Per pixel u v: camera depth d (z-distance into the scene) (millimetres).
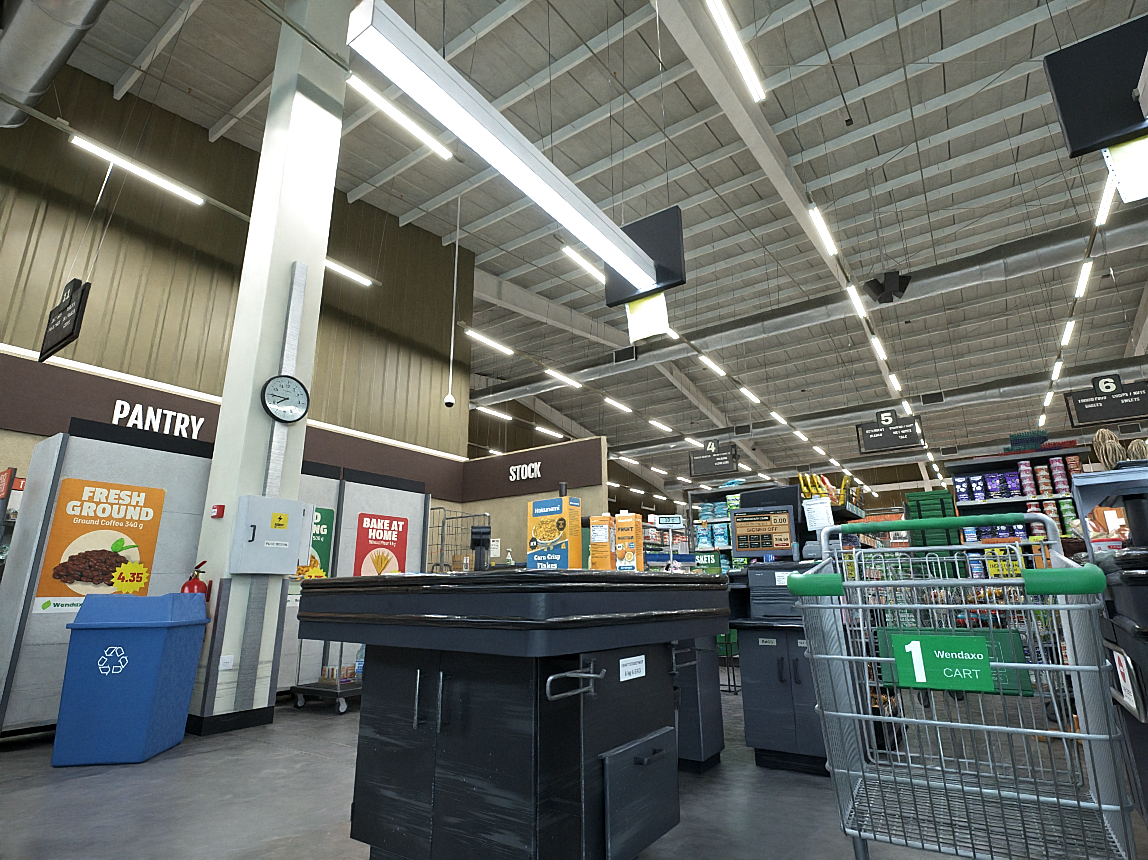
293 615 4755
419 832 1689
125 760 3026
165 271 7161
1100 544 1642
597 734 1337
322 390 8675
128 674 3119
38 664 3457
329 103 5229
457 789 1645
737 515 3451
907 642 812
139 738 3057
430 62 1876
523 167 2263
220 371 7480
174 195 7393
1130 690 1655
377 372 9562
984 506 5819
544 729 1579
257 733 3680
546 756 1568
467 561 6508
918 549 1581
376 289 9825
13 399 5746
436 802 1677
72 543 3676
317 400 8581
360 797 1853
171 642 3253
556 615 1288
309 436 8284
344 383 8976
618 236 2822
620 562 1823
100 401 6328
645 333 3164
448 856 1613
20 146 6177
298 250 4729
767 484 6799
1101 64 2196
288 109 4945
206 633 3848
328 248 9136
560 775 1602
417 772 1742
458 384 11083
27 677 3410
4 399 5692
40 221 6202
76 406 6148
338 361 8984
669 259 3102
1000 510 5888
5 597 3585
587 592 1380
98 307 6529
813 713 2732
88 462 3810
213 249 7687
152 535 4037
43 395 5940
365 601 1662
